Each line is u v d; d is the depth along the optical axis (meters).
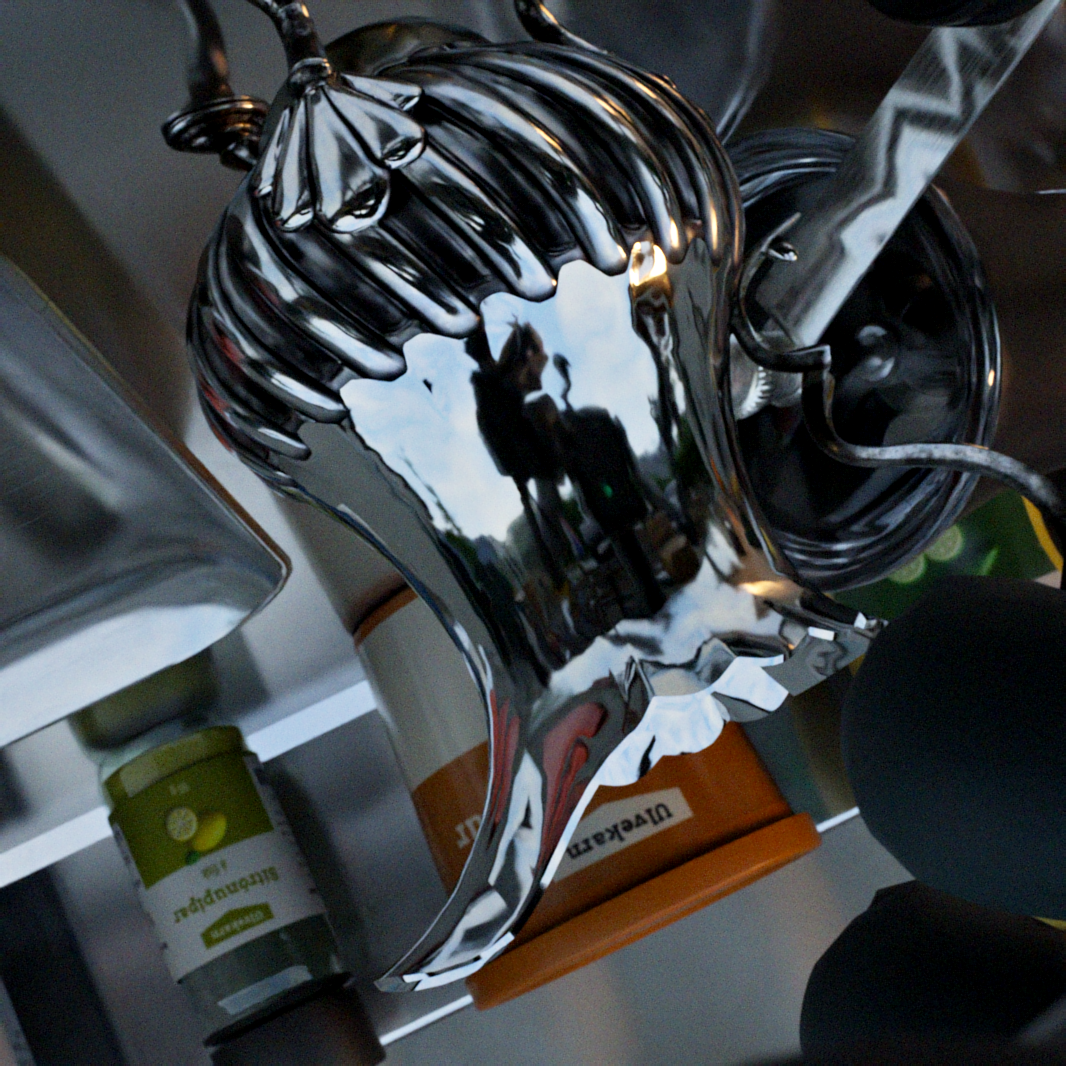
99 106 0.255
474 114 0.214
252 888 0.561
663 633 0.213
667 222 0.220
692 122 0.232
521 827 0.219
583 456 0.217
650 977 0.699
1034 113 0.425
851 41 0.345
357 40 0.236
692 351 0.225
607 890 0.521
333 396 0.219
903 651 0.102
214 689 0.566
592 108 0.217
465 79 0.218
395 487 0.223
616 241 0.216
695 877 0.518
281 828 0.578
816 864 0.700
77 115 0.254
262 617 0.518
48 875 0.645
